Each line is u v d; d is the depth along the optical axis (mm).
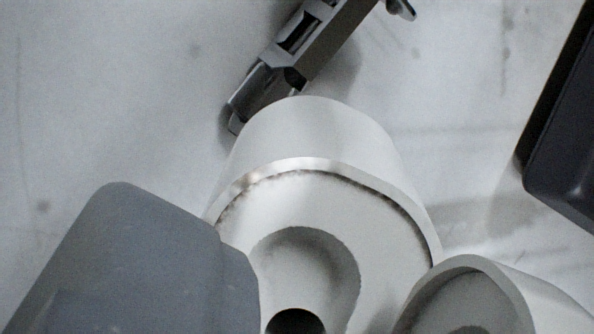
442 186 197
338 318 78
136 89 155
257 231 74
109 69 151
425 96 189
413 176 192
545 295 61
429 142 192
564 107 196
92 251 54
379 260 75
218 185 82
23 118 145
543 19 203
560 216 220
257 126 95
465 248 205
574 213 196
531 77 204
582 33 210
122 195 58
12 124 145
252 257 76
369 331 76
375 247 75
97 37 149
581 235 225
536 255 218
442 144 194
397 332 72
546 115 210
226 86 164
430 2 185
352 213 74
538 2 201
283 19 167
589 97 192
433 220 198
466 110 196
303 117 91
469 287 67
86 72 149
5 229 147
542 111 209
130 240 53
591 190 188
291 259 78
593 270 231
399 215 74
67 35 146
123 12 150
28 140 146
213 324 51
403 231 74
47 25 144
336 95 177
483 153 201
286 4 167
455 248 203
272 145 80
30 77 145
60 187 151
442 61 190
